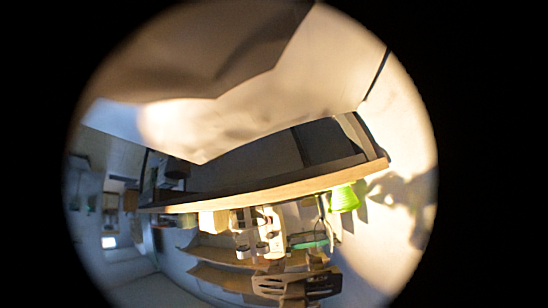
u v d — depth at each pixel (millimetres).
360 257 198
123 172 1191
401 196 75
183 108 107
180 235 1180
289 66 72
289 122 178
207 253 783
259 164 956
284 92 111
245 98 117
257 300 473
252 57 58
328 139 405
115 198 2081
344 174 149
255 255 251
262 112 148
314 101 123
